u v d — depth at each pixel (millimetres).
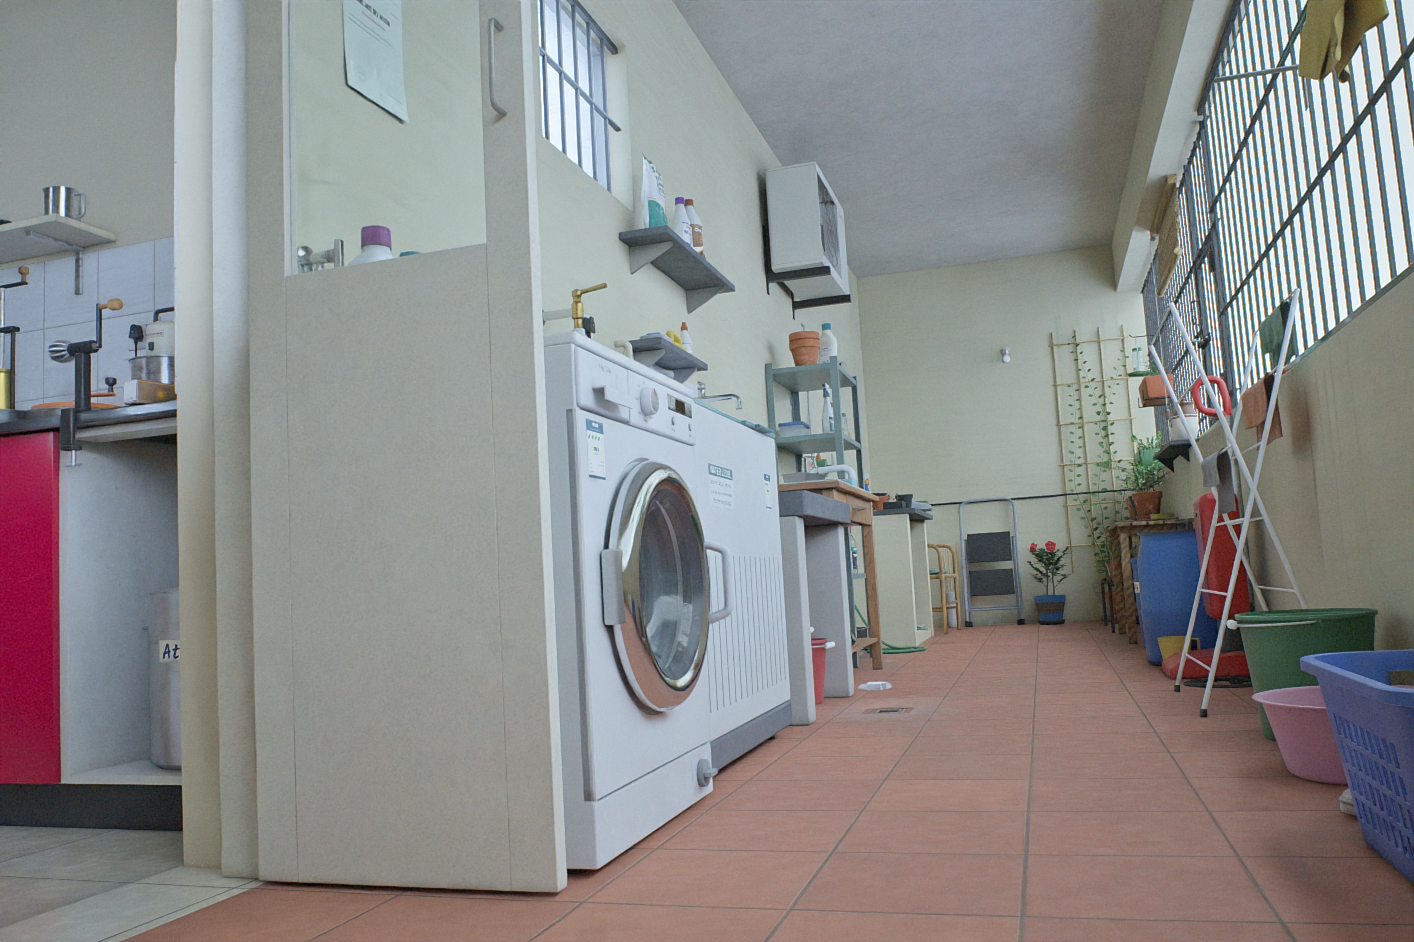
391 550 1660
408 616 1643
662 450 2061
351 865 1641
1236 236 4186
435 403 1657
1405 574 2340
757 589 2763
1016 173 6407
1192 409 5477
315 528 1704
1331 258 2947
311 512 1709
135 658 2368
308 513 1710
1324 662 1672
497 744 1584
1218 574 3815
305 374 1732
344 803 1652
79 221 2918
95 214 3004
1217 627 3943
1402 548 2346
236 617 1780
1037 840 1707
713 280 4018
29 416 2249
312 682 1685
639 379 1959
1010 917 1340
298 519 1715
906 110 5444
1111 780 2134
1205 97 4548
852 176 6316
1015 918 1335
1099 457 7816
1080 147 6052
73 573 2232
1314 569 3136
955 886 1486
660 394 2064
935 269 8335
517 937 1373
